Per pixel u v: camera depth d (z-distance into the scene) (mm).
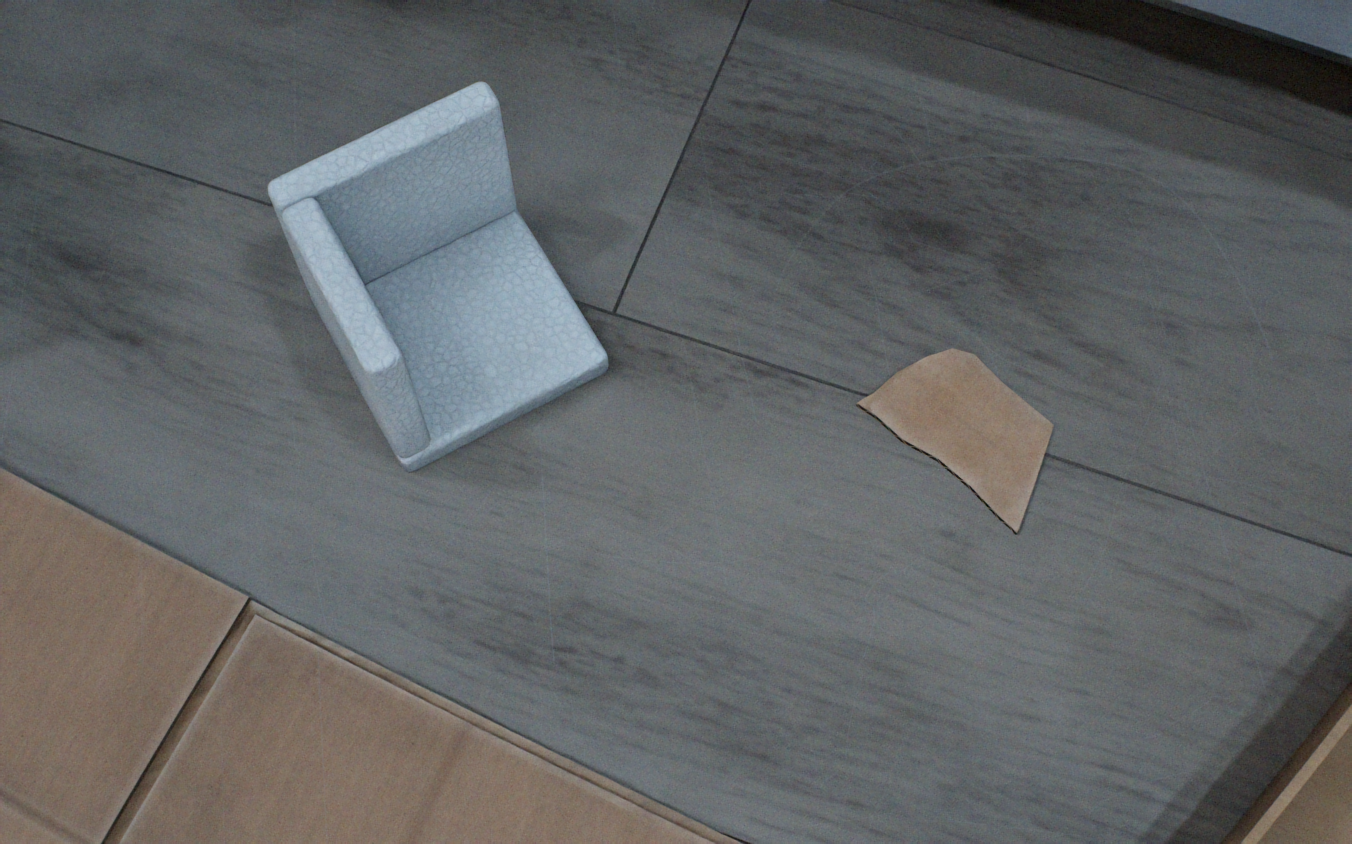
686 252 690
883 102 719
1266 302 678
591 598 630
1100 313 676
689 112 718
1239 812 592
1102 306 678
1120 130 713
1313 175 703
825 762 603
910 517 641
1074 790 597
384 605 629
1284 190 700
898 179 703
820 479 648
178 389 667
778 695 613
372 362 570
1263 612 623
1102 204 697
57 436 659
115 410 664
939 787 599
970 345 671
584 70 728
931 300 679
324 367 670
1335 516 639
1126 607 625
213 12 745
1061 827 592
